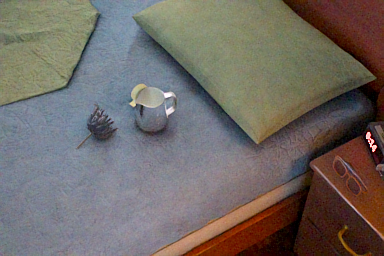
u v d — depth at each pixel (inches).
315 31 74.51
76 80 74.62
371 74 72.06
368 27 71.71
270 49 70.52
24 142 67.99
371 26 71.22
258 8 75.90
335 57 71.75
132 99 72.63
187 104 72.41
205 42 71.84
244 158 67.37
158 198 63.56
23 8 81.90
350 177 63.96
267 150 68.37
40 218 61.55
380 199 63.69
